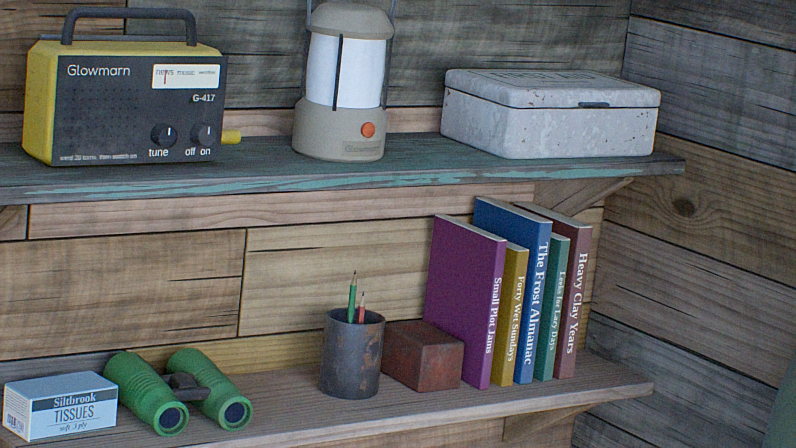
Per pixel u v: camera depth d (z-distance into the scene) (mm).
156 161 1926
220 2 2091
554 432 2588
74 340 2087
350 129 2049
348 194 2266
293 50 2167
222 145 2081
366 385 2180
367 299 2326
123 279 2105
